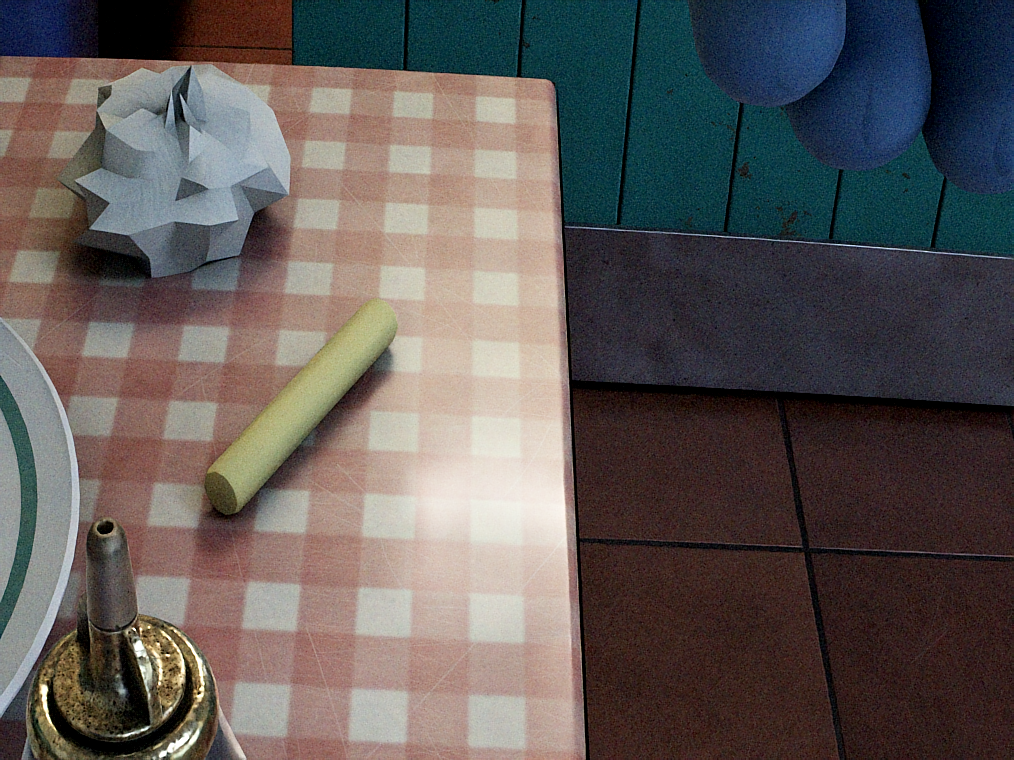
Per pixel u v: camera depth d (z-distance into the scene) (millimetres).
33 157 605
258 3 2274
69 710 320
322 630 469
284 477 507
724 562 1652
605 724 1512
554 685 463
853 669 1575
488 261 582
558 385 543
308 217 591
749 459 1750
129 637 315
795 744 1512
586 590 1615
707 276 1726
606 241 1701
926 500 1731
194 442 513
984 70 175
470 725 451
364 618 473
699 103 1630
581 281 1725
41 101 629
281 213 592
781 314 1752
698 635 1588
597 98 1626
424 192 605
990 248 1722
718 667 1564
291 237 583
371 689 457
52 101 629
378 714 451
